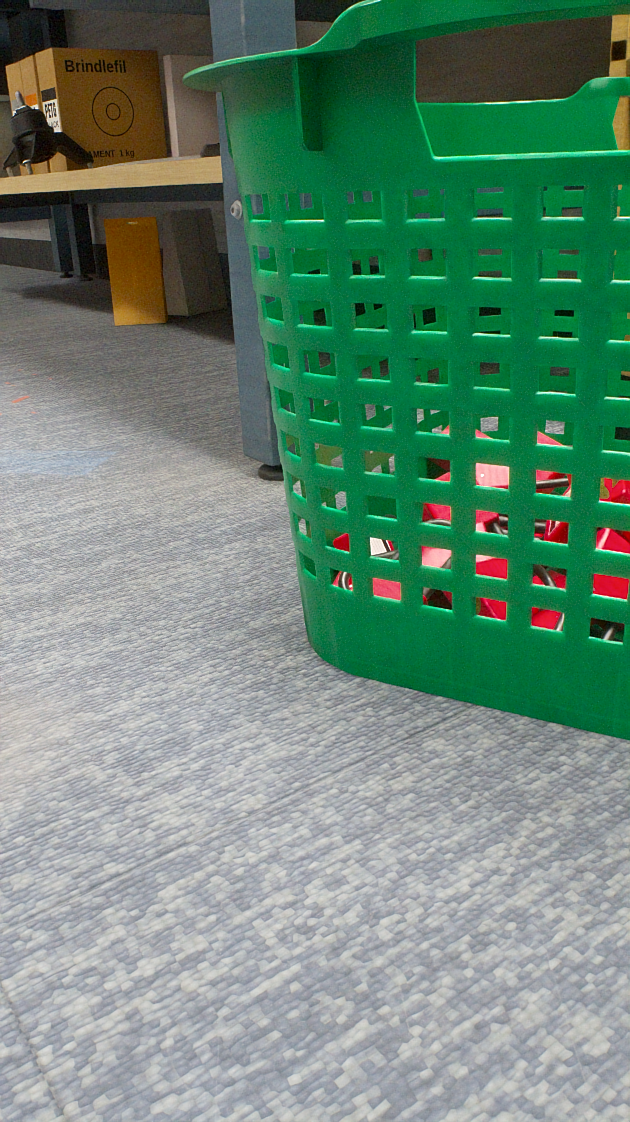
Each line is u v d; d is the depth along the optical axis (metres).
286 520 0.725
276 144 0.381
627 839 0.368
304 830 0.383
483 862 0.360
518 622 0.430
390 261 0.377
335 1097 0.269
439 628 0.454
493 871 0.355
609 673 0.418
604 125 0.641
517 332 0.365
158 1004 0.304
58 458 0.918
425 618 0.456
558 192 0.671
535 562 0.410
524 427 0.382
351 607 0.477
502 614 0.458
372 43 0.329
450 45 1.324
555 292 0.350
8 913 0.345
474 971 0.311
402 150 0.352
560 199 0.672
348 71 0.348
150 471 0.862
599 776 0.407
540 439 0.664
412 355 0.392
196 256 1.807
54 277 2.745
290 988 0.308
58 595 0.613
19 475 0.871
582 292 0.345
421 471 0.700
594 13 0.278
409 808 0.393
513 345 0.368
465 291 0.367
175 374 1.281
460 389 0.389
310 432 0.442
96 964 0.321
